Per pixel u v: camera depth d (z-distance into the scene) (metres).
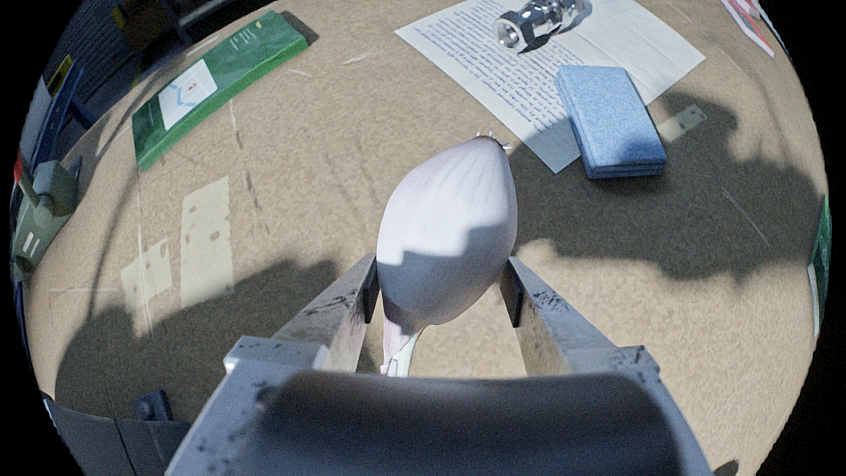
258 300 0.227
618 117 0.231
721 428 0.156
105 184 0.292
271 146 0.275
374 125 0.271
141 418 0.189
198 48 0.358
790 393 0.137
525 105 0.265
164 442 0.155
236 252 0.242
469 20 0.313
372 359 0.207
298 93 0.295
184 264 0.243
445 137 0.261
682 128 0.249
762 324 0.178
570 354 0.077
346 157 0.262
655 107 0.258
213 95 0.291
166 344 0.219
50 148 0.511
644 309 0.200
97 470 0.075
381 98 0.281
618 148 0.221
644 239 0.217
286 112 0.288
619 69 0.250
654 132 0.224
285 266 0.234
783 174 0.221
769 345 0.169
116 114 0.341
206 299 0.230
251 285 0.231
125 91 1.826
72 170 0.311
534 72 0.279
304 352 0.077
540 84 0.273
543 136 0.253
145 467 0.123
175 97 0.301
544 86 0.272
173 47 1.912
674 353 0.186
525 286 0.125
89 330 0.228
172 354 0.216
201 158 0.281
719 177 0.228
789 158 0.227
